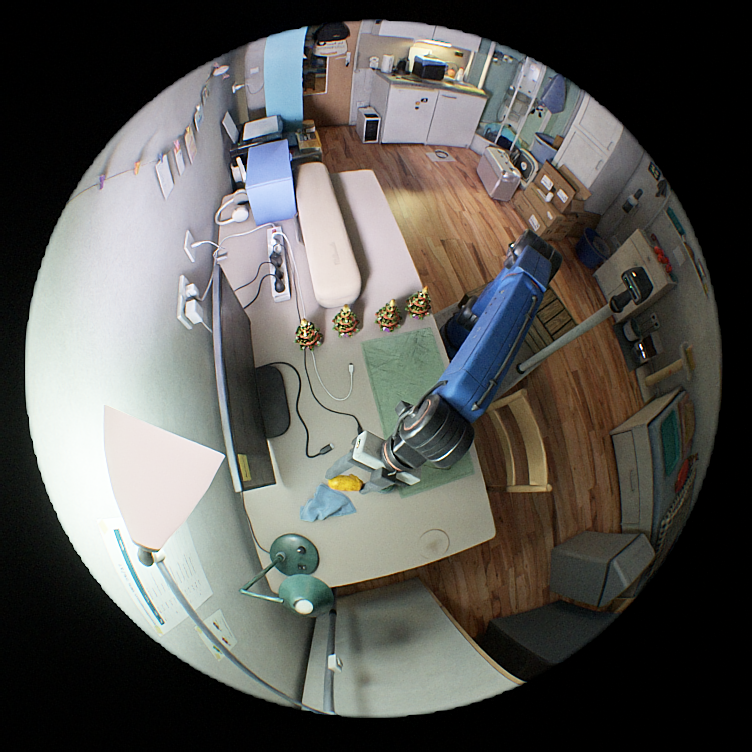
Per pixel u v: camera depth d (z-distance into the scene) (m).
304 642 0.782
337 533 0.793
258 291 0.937
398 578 1.382
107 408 0.225
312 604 0.426
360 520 0.811
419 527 0.817
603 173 1.460
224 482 0.775
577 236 2.314
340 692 0.418
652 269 1.429
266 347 0.943
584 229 2.068
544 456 0.826
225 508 0.717
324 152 2.342
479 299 0.994
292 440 0.865
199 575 0.431
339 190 1.190
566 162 1.779
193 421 0.683
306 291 1.016
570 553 1.257
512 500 1.561
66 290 0.225
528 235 0.582
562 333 1.400
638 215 1.569
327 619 1.036
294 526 0.787
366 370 0.949
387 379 0.946
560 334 1.397
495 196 2.275
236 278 1.012
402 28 0.961
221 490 0.734
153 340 0.541
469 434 0.425
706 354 1.072
